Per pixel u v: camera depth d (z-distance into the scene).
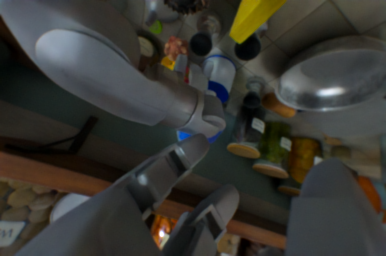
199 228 0.103
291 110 0.491
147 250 0.058
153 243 0.064
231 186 0.137
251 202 0.670
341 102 0.362
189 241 0.096
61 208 0.222
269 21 0.308
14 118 0.403
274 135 0.608
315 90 0.401
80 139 0.443
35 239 0.051
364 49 0.237
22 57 0.366
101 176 0.243
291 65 0.314
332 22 0.279
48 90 0.442
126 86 0.120
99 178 0.224
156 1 0.315
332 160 0.058
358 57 0.314
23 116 0.410
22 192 0.246
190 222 0.111
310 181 0.053
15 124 0.401
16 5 0.083
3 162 0.187
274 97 0.459
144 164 0.098
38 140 0.412
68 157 0.324
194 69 0.282
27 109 0.416
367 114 0.397
